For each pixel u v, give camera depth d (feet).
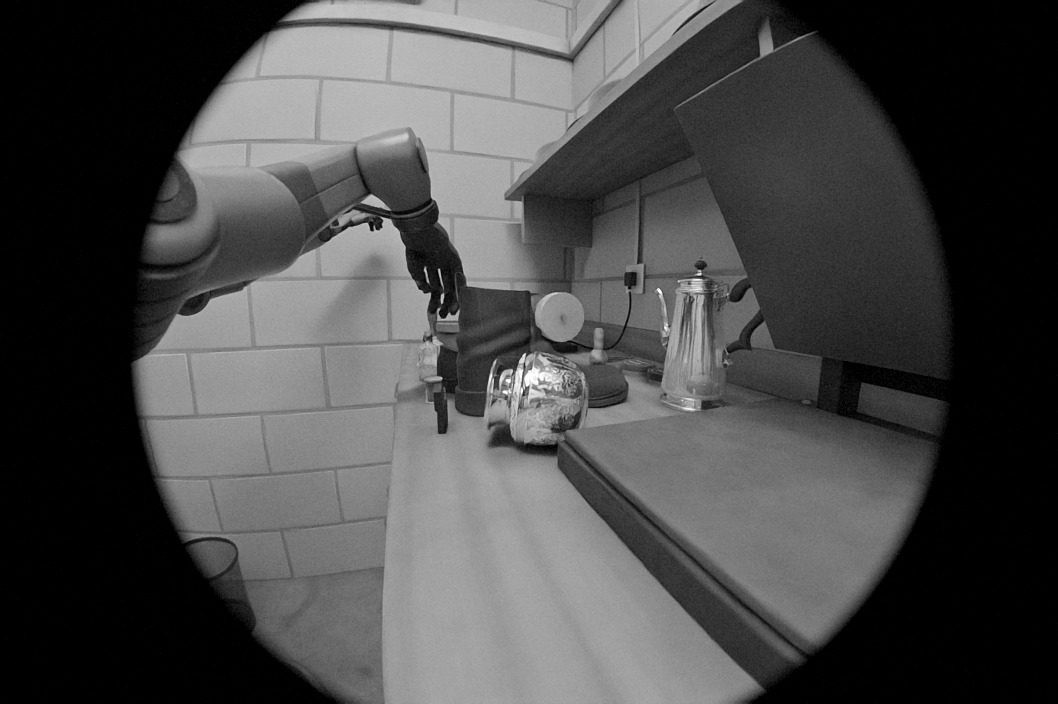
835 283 1.061
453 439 1.434
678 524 0.685
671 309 2.980
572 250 4.725
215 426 3.531
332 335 3.881
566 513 0.953
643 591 0.678
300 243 0.784
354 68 3.565
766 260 1.244
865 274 0.954
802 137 0.873
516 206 4.427
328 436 3.990
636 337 3.350
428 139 3.963
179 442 3.385
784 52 0.758
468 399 1.687
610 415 1.733
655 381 2.309
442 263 1.819
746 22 1.150
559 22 4.281
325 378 3.914
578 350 3.686
